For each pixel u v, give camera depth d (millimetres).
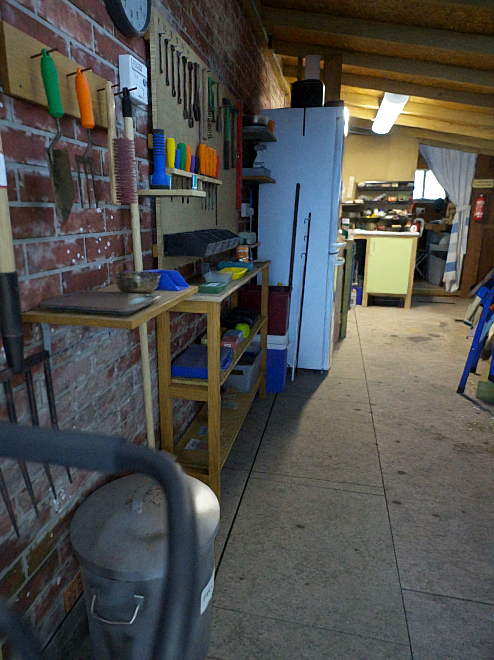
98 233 1190
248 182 2731
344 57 3424
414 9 2562
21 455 374
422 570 1499
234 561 1529
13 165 865
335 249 3041
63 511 1109
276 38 3464
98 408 1245
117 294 1024
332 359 3640
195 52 1848
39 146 931
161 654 244
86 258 1139
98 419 1252
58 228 1014
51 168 900
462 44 2738
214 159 1956
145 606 999
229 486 1944
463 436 2404
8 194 854
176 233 1613
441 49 2790
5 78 810
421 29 2764
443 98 3857
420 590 1419
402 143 5673
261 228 3107
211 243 1542
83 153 1091
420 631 1280
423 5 2496
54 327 1021
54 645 1101
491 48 2712
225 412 2211
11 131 850
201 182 1813
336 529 1689
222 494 1888
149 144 1443
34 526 996
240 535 1652
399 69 3366
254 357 2725
